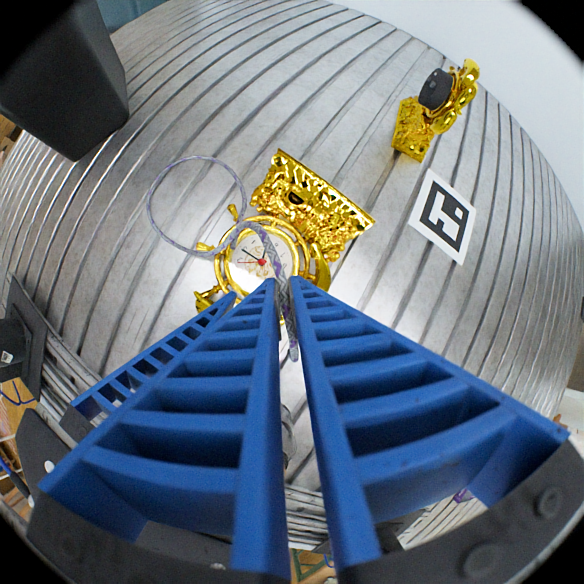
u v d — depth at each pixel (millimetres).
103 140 220
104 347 224
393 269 261
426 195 267
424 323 265
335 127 255
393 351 51
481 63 237
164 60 226
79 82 100
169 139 233
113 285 227
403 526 240
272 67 258
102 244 224
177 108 233
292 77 255
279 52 247
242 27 240
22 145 182
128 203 228
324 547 226
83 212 222
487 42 160
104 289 225
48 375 193
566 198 339
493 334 281
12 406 741
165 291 234
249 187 244
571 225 337
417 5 171
